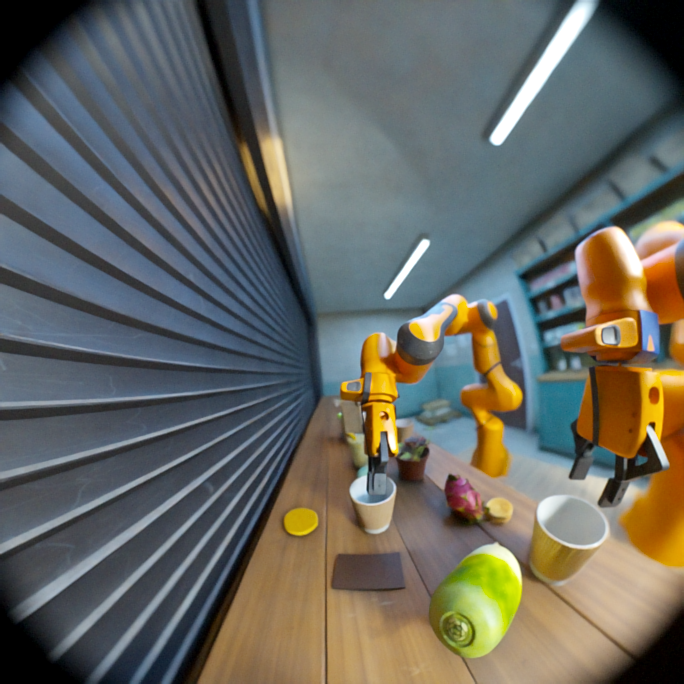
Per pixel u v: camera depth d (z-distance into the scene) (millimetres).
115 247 80
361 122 433
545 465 246
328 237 1459
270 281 873
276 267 965
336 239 1501
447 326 310
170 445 168
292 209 1007
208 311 340
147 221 119
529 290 1166
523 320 1348
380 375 322
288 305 1300
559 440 618
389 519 220
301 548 172
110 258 77
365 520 212
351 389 312
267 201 572
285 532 211
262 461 499
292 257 1053
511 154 366
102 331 81
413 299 3276
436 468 388
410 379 349
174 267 203
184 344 254
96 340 72
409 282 2537
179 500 129
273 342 883
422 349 267
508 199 747
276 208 627
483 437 420
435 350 265
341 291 2689
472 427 1984
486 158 485
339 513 277
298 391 1399
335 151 622
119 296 103
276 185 562
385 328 3647
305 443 751
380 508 209
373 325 3636
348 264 1964
